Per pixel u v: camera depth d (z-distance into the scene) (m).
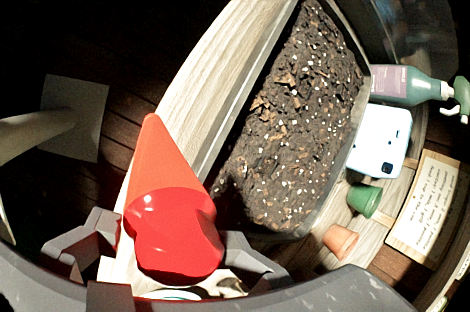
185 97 0.164
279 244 0.281
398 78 0.210
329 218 0.358
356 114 0.223
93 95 0.748
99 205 0.894
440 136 0.284
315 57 0.162
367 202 0.304
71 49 0.622
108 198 0.914
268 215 0.192
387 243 0.301
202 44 0.157
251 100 0.145
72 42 0.612
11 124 0.231
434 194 0.234
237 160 0.153
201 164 0.130
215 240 0.071
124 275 0.178
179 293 0.209
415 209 0.272
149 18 0.770
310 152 0.193
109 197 0.916
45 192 0.700
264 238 0.182
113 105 0.823
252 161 0.159
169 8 0.795
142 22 0.762
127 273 0.179
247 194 0.174
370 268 0.338
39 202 0.679
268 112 0.157
